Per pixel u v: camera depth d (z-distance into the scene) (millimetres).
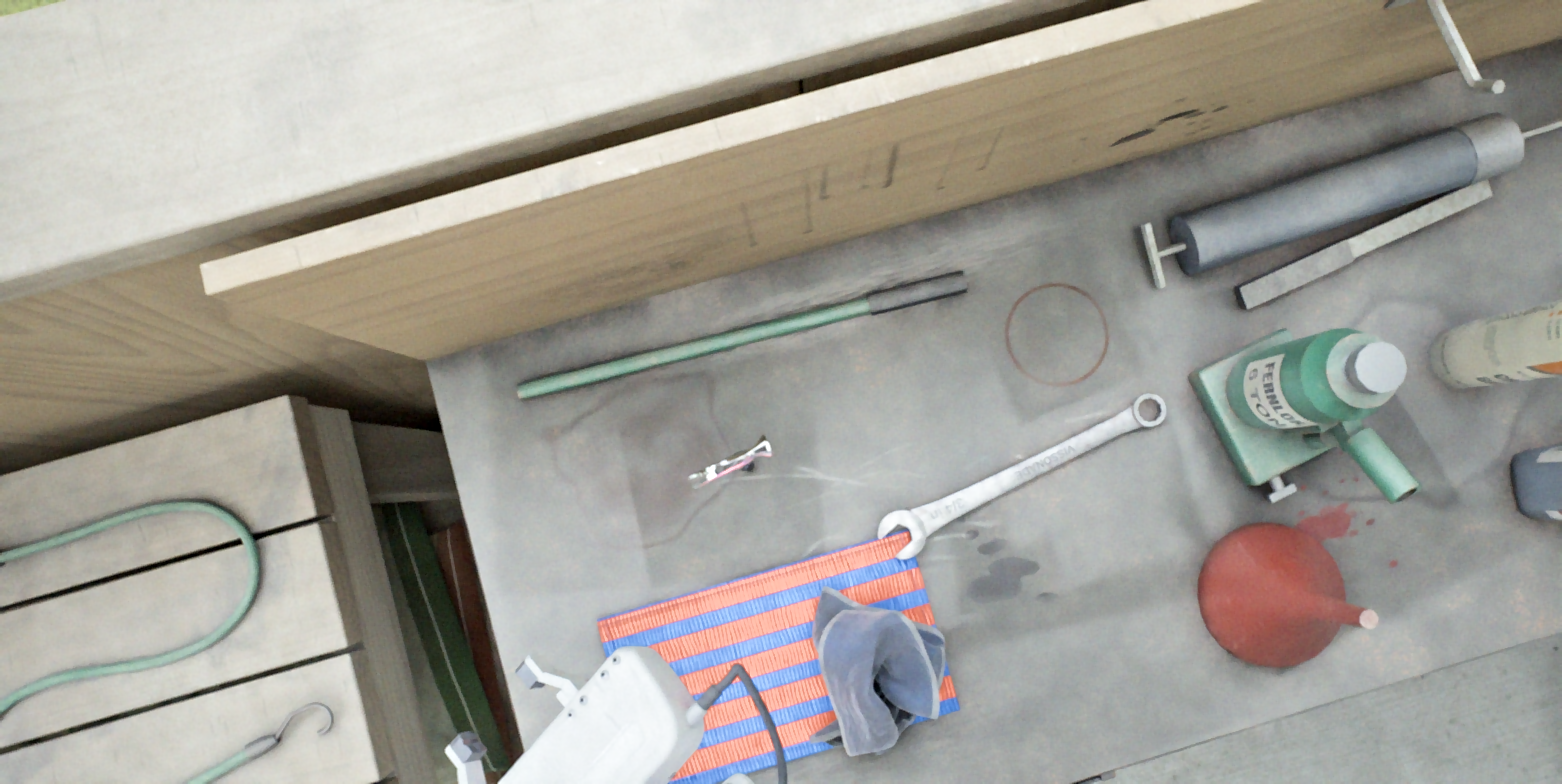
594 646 934
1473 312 968
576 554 943
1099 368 962
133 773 921
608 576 941
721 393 958
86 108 614
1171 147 970
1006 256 972
